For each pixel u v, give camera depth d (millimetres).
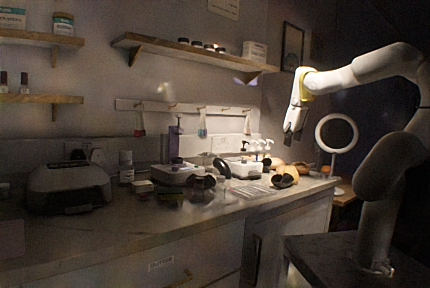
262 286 916
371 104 2764
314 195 1055
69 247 474
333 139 2238
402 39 3363
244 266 822
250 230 810
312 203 1055
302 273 735
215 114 1299
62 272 436
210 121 1285
